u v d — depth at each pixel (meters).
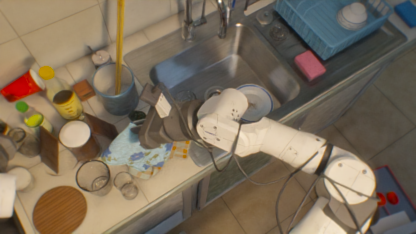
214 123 0.673
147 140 0.798
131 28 1.313
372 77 1.632
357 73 1.310
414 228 1.832
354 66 1.319
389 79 2.288
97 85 1.124
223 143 0.692
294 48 1.351
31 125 1.081
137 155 0.986
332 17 1.398
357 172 0.604
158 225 1.491
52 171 1.104
